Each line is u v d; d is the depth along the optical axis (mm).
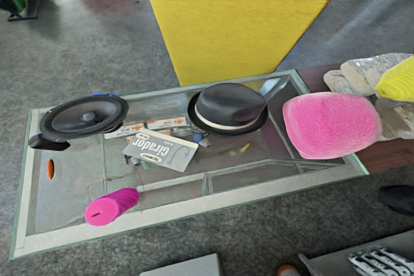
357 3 2209
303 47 1827
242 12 635
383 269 827
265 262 1016
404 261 846
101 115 402
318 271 874
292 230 1091
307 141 326
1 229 1055
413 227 1115
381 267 839
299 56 1767
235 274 988
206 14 678
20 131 1336
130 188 372
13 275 962
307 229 1095
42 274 967
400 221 1128
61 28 1863
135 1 2110
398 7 2192
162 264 1000
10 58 1659
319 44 1853
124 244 1037
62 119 364
